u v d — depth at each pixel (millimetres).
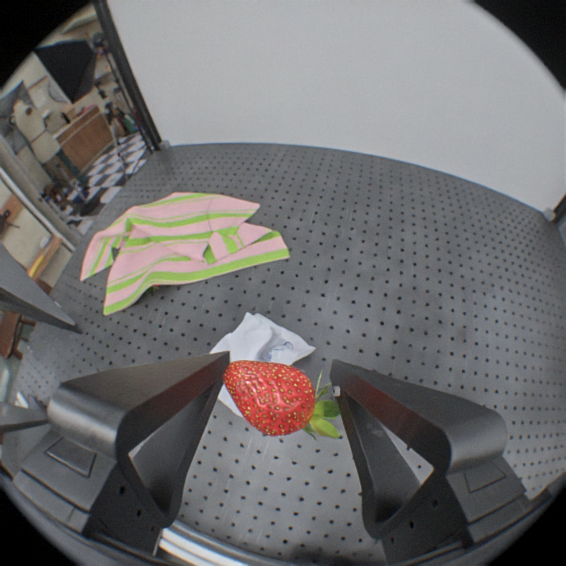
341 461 271
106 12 240
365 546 200
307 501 248
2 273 53
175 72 460
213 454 289
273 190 524
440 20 205
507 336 315
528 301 335
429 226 440
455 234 425
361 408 84
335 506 245
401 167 537
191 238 467
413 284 383
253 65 427
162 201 553
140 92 517
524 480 185
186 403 63
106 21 261
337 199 492
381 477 58
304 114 524
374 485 56
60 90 937
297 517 236
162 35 351
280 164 572
